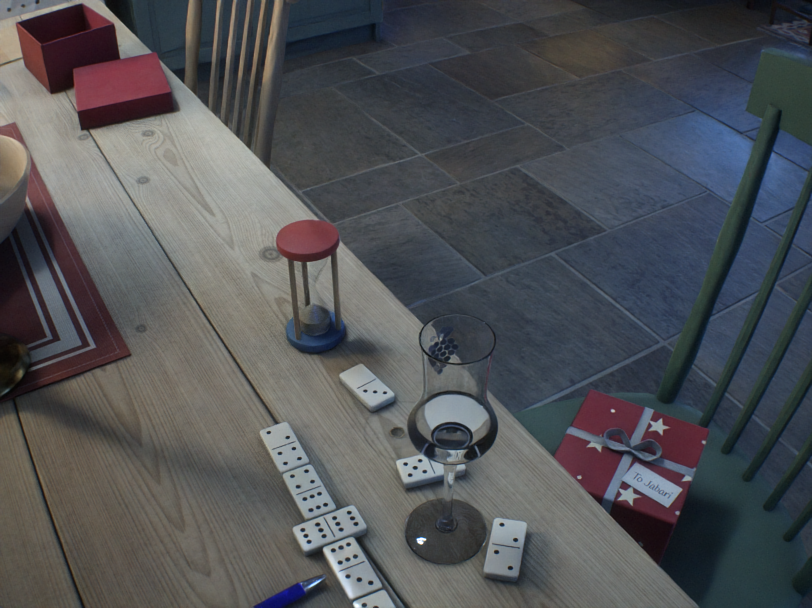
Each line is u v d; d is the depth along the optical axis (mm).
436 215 2313
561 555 556
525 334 1903
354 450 644
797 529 872
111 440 658
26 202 963
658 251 2143
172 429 667
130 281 829
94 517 596
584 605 522
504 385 1775
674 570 884
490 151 2598
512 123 2751
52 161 1047
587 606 521
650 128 2710
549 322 1933
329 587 545
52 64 1205
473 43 3349
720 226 2230
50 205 954
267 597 540
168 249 872
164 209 937
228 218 915
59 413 684
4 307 800
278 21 1283
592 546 560
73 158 1050
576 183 2430
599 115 2792
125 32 1432
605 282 2045
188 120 1119
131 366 729
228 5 2973
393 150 2622
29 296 812
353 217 2326
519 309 1976
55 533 585
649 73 3089
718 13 3704
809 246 2141
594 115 2792
